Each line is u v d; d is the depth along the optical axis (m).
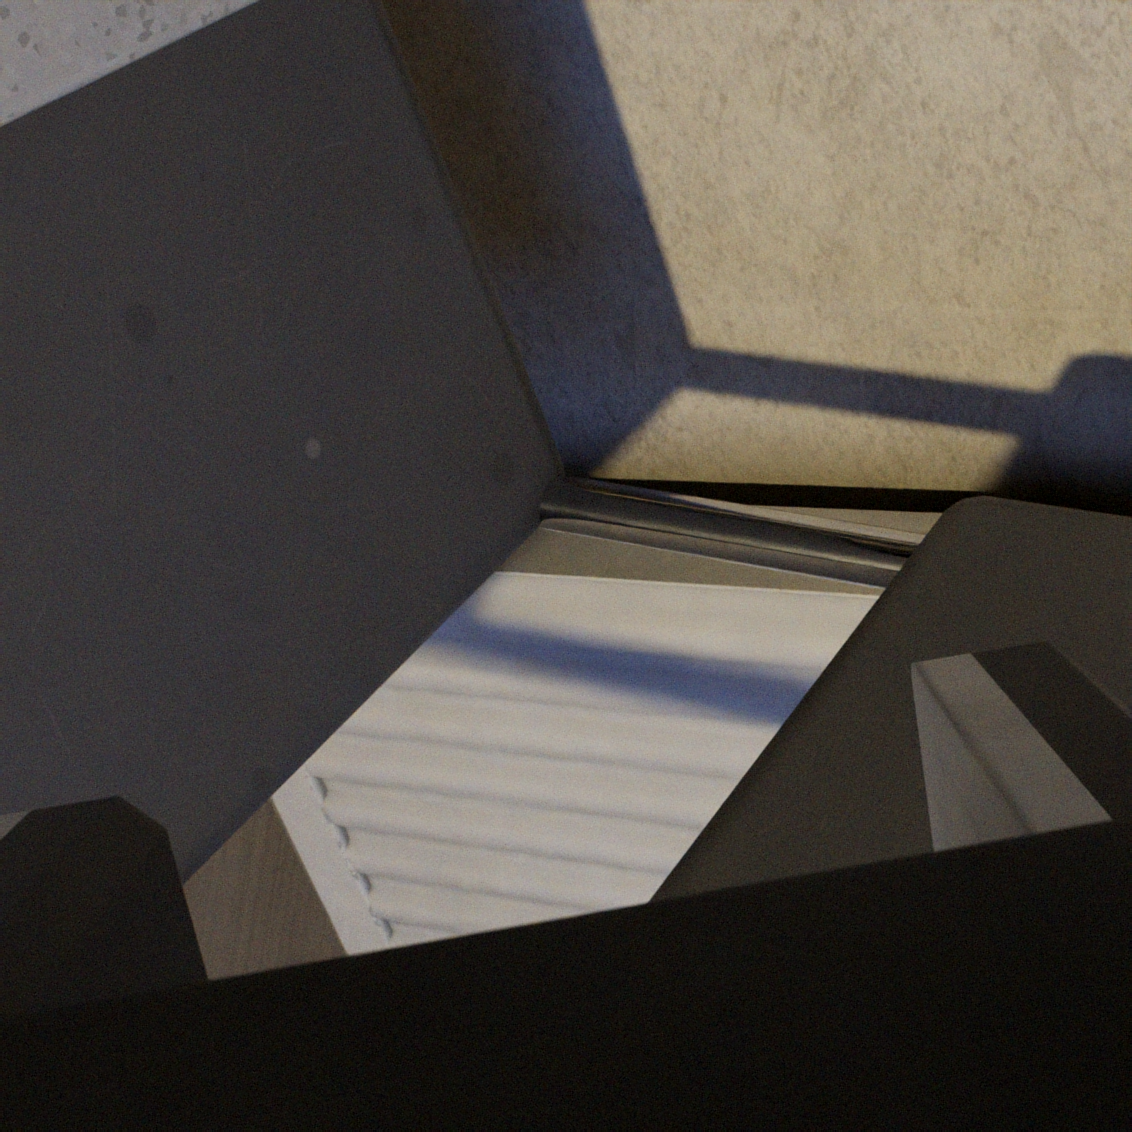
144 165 0.591
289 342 0.645
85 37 0.263
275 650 0.651
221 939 1.273
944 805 0.100
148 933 0.094
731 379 0.925
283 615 0.653
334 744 1.064
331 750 1.064
